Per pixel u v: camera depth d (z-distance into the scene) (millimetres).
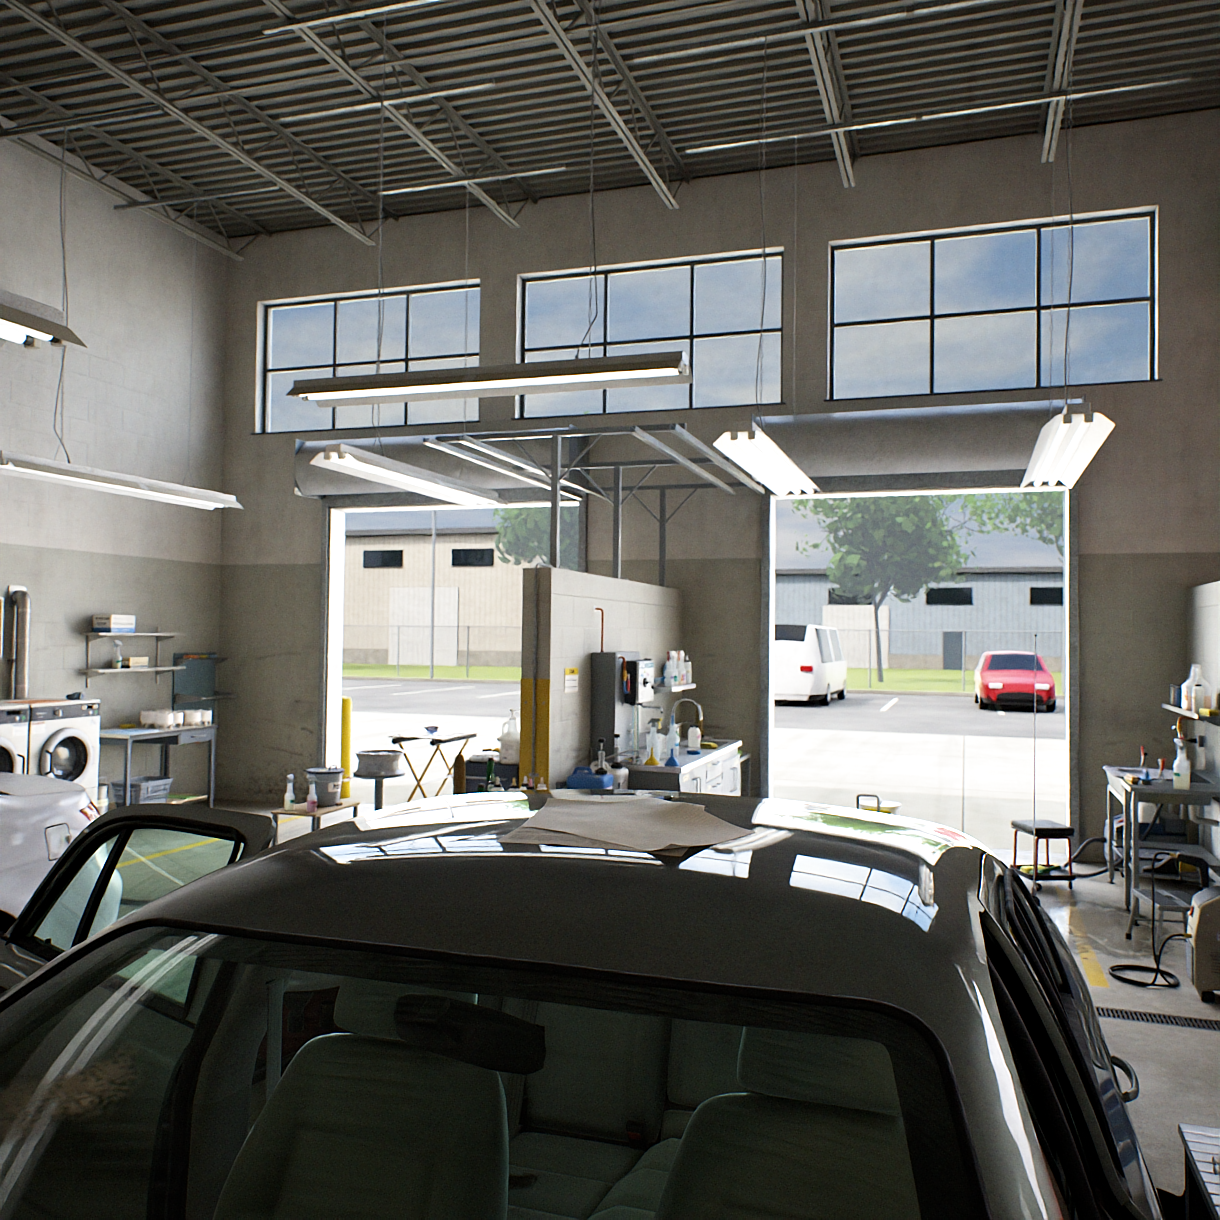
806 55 7700
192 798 10080
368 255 10856
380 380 6226
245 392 11281
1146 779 6772
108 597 9839
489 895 1483
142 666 9946
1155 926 6631
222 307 11339
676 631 9474
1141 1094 4178
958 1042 1164
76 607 9488
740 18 7251
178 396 10708
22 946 2596
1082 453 6479
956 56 7770
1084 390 8669
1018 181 8884
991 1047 1178
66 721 8569
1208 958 5244
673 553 9727
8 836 4230
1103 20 7251
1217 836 7364
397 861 1644
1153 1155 3688
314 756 10869
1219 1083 4296
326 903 1505
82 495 9551
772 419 9065
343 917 1456
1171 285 8493
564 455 9518
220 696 10834
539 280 10378
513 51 7747
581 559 9936
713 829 1803
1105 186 8673
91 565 9648
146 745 10295
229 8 7257
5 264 8801
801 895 1480
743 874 1553
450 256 10556
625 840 1710
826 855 1682
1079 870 8205
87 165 8906
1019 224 8952
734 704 9502
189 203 10519
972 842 2164
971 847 2073
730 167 9565
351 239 10925
